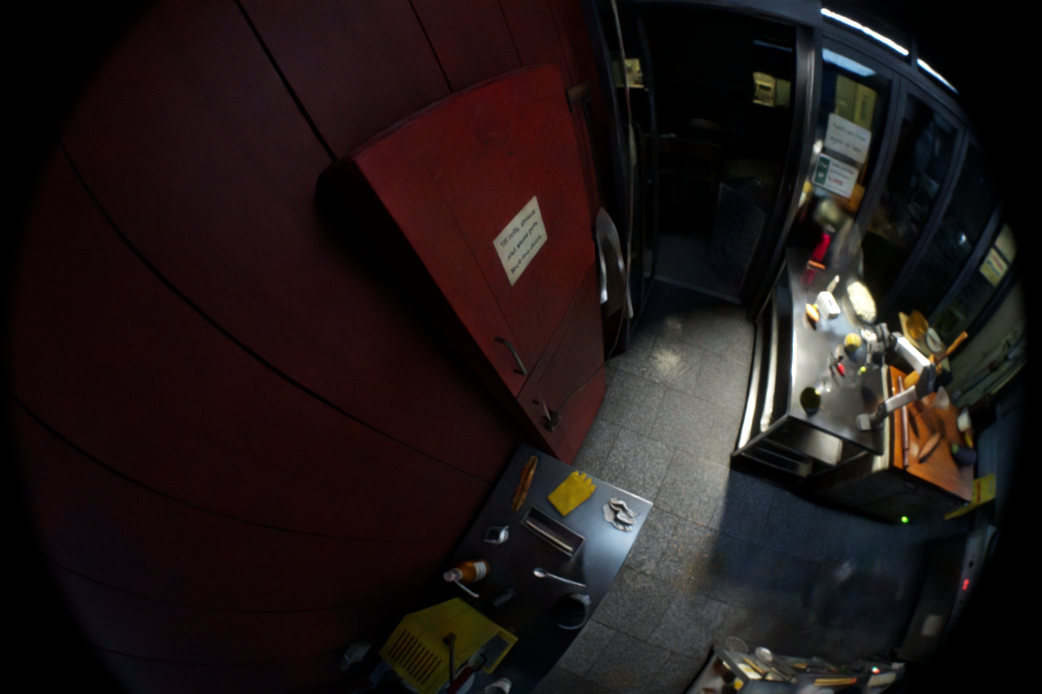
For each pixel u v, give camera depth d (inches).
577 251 32.59
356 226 15.97
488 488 45.11
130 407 5.87
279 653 14.34
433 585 38.16
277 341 13.90
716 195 106.88
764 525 46.37
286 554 16.31
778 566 39.16
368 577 25.84
